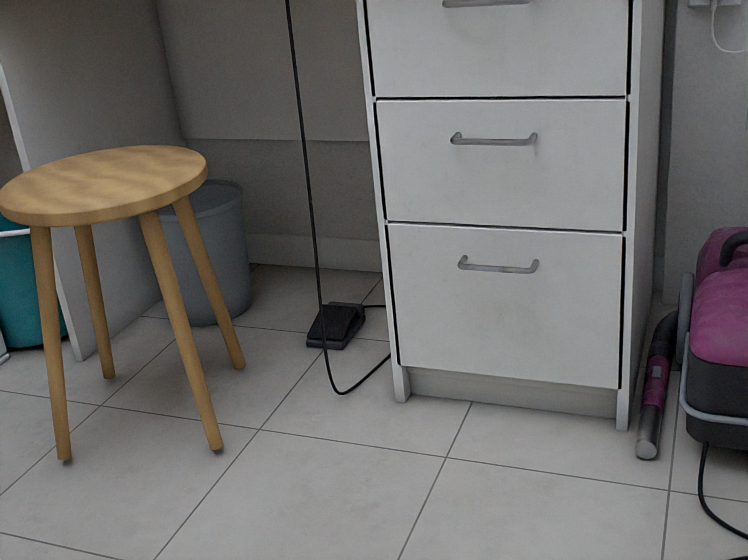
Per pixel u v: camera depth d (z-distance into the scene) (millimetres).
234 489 1322
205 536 1231
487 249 1311
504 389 1444
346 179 1943
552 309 1315
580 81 1155
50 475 1400
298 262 2069
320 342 1690
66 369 1718
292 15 1784
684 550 1118
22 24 1529
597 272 1263
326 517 1243
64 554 1225
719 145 1559
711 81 1518
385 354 1651
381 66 1246
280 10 1788
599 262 1255
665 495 1217
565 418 1407
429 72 1224
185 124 1992
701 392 1203
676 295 1709
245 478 1344
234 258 1805
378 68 1249
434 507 1241
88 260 1503
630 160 1176
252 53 1853
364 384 1561
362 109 1818
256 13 1810
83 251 1492
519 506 1225
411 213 1331
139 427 1503
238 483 1334
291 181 1997
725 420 1193
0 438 1514
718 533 1140
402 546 1175
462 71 1207
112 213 1214
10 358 1784
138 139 1860
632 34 1107
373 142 1302
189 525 1256
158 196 1242
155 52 1895
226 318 1570
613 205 1211
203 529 1245
